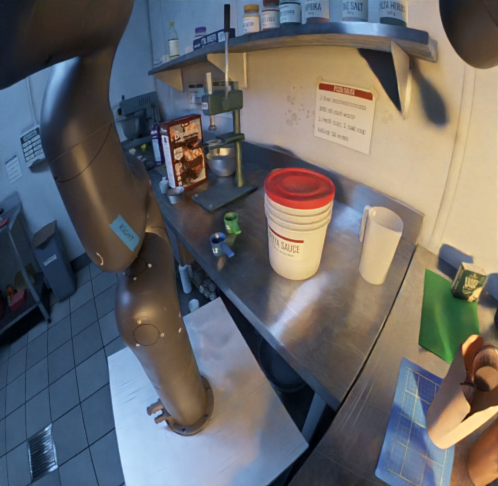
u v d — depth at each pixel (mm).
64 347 1502
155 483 336
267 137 1201
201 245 775
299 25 543
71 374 1339
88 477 874
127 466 351
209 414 433
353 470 296
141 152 1825
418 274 604
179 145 1010
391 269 632
